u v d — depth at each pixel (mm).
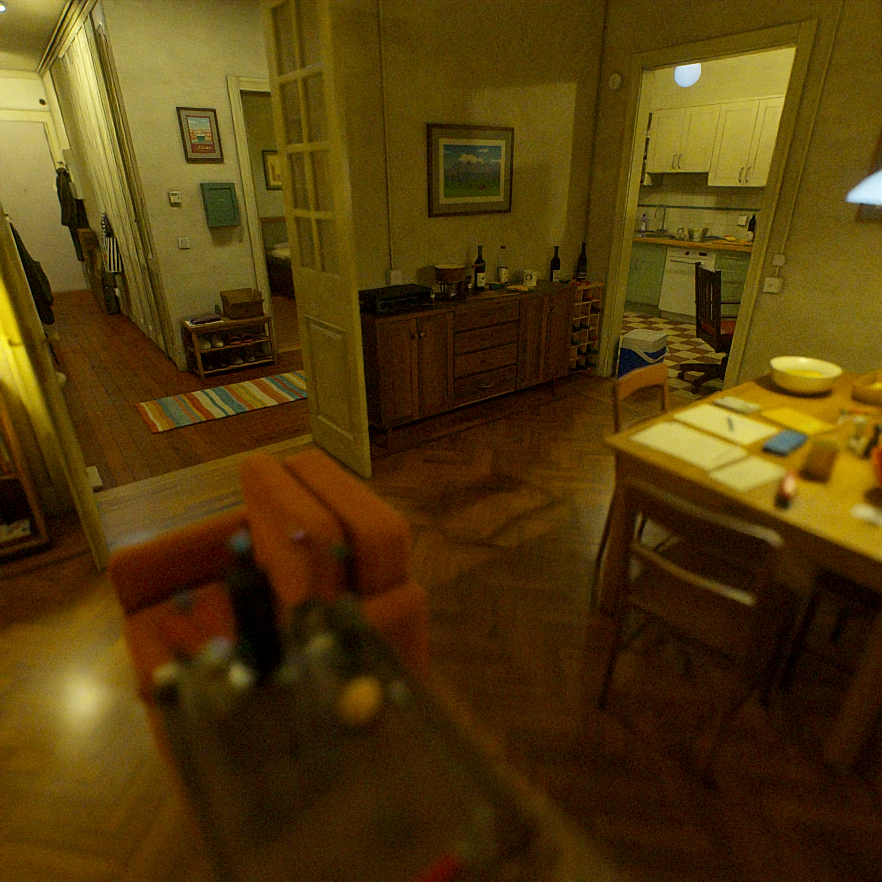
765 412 2149
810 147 3206
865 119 2976
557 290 3953
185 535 1732
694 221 6649
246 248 5084
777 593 1674
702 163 6096
